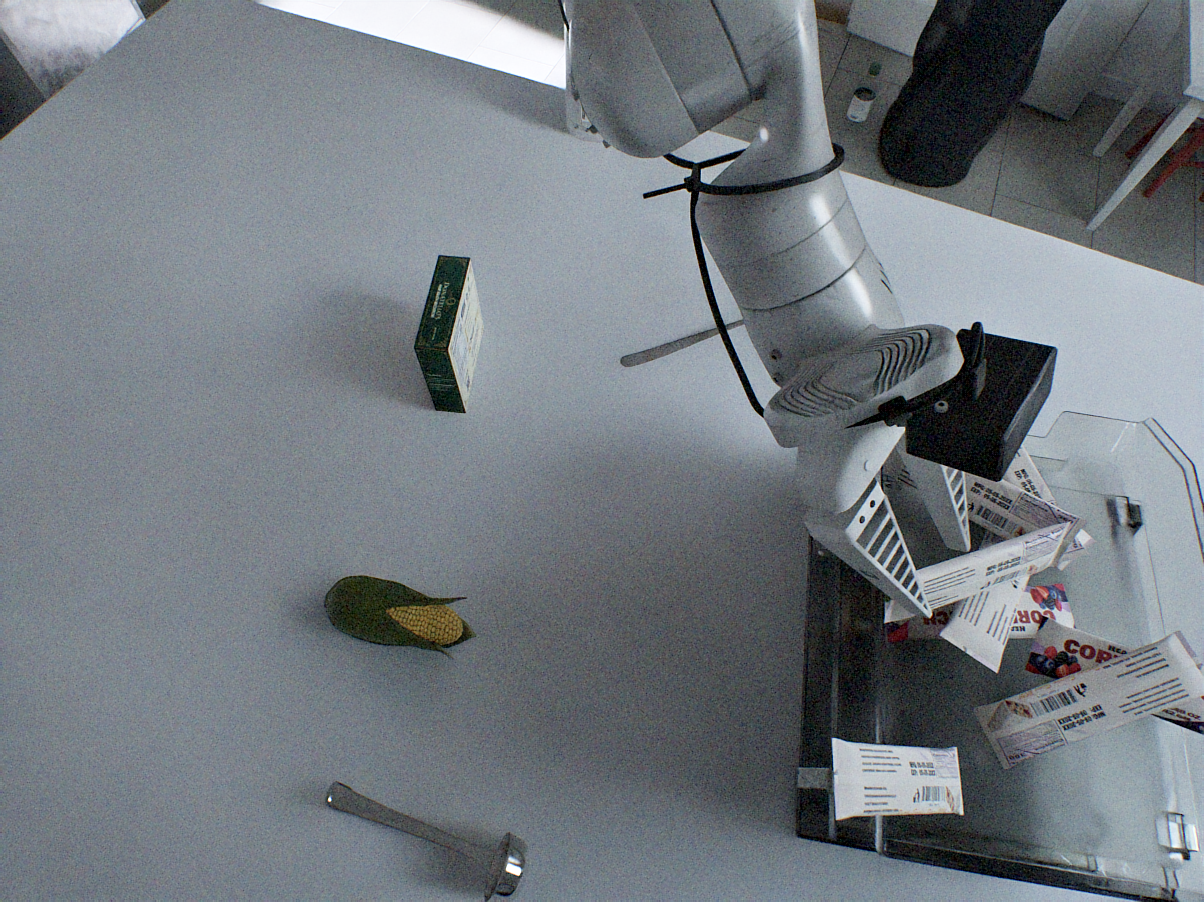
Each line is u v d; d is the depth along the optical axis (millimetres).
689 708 690
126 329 903
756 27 268
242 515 783
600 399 854
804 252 318
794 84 280
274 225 987
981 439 314
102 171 1041
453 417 842
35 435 830
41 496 793
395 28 2507
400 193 1015
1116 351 889
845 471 374
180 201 1010
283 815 644
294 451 821
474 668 707
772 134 307
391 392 858
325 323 907
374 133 1076
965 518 472
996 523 533
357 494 795
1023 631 521
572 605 737
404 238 975
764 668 707
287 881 620
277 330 902
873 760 419
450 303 757
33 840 632
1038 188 2139
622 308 918
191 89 1129
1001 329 905
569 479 804
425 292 930
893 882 620
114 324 907
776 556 762
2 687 695
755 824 642
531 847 634
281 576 751
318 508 787
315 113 1099
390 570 754
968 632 493
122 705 688
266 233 980
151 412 845
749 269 331
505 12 2551
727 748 673
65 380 867
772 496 795
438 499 793
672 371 873
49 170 1043
